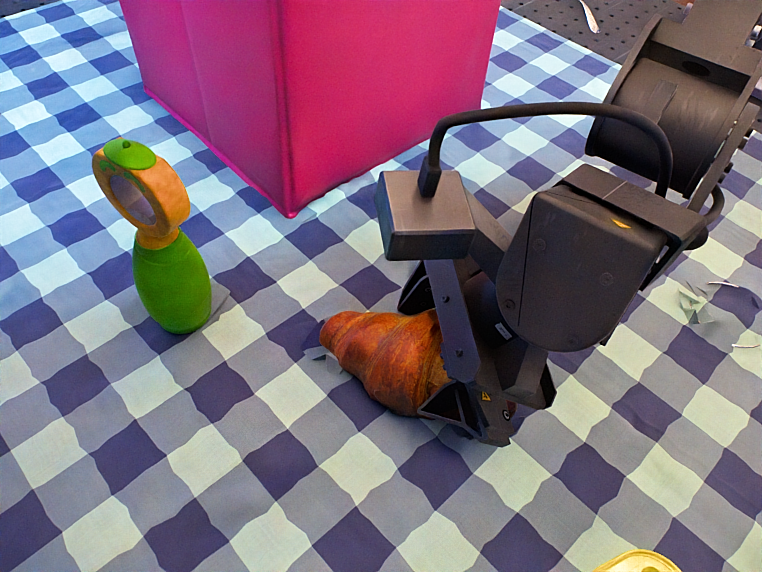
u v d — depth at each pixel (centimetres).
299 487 39.8
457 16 53.8
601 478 41.1
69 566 35.8
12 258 51.0
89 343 46.0
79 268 50.7
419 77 55.5
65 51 71.6
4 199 55.4
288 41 42.2
